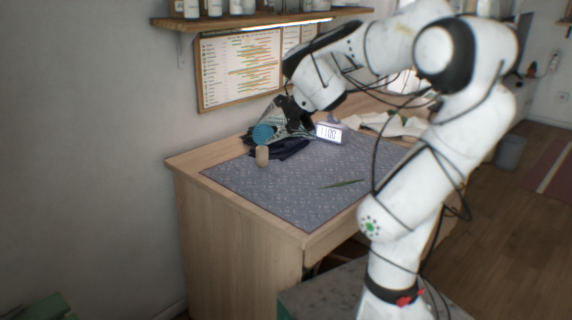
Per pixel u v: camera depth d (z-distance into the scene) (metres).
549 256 2.136
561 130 3.872
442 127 0.673
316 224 1.066
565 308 1.805
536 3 3.763
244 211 1.139
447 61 0.594
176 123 1.400
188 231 1.453
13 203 1.083
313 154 1.459
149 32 1.217
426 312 0.891
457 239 2.250
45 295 1.239
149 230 1.464
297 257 1.058
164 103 1.338
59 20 1.024
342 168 1.365
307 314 0.979
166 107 1.349
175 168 1.344
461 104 0.642
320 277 1.097
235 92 1.547
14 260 1.134
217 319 1.521
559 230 2.356
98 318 1.419
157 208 1.459
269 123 1.513
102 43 1.123
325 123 1.536
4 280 1.130
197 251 1.454
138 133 1.301
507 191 2.759
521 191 2.765
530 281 1.959
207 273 1.455
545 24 3.767
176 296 1.684
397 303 0.856
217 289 1.440
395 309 0.875
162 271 1.578
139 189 1.374
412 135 1.567
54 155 1.124
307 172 1.332
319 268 2.002
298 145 1.466
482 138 0.641
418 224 0.773
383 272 0.865
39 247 1.176
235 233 1.234
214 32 1.384
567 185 2.853
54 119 1.093
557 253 2.161
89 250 1.305
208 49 1.388
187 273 1.577
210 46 1.390
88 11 1.069
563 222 2.434
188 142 1.467
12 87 0.993
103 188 1.271
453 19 0.596
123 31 1.157
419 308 0.886
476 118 0.629
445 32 0.590
